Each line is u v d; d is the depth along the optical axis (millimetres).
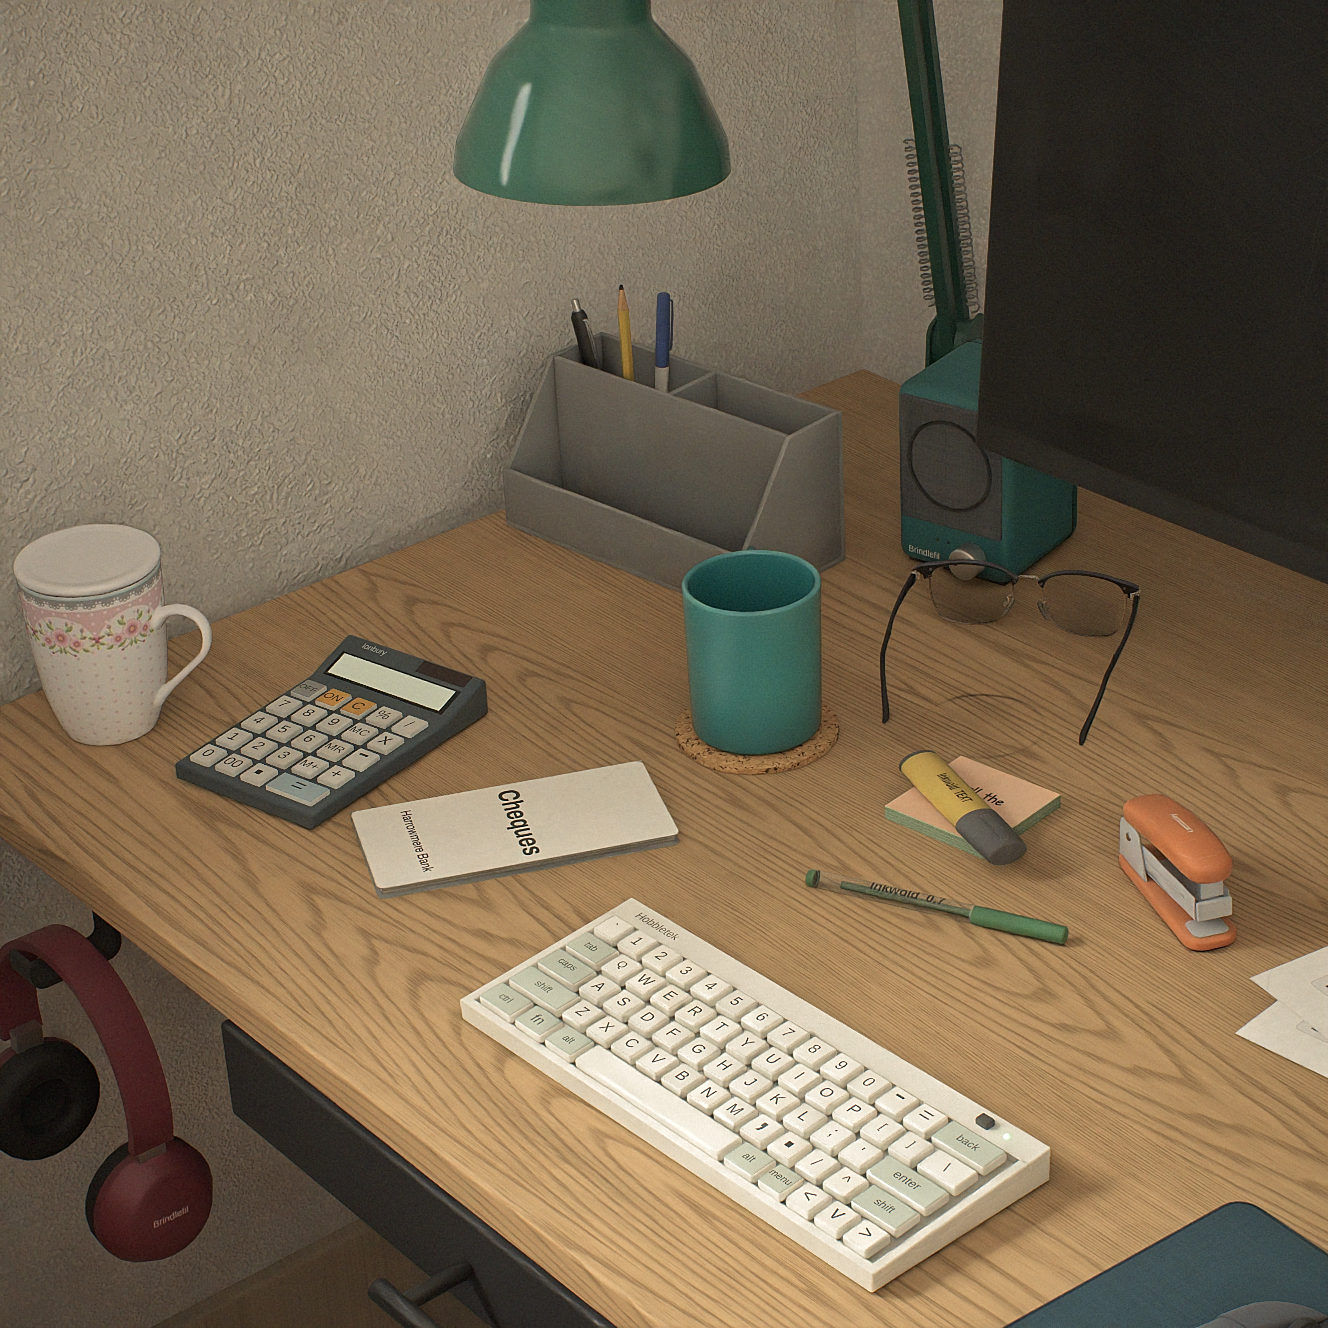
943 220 2132
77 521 2023
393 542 2191
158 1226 1867
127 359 2004
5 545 1995
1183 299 1752
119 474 2030
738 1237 1510
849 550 2109
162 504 2059
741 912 1746
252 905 1775
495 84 1645
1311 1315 1400
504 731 1927
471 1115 1601
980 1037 1637
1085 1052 1622
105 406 2006
